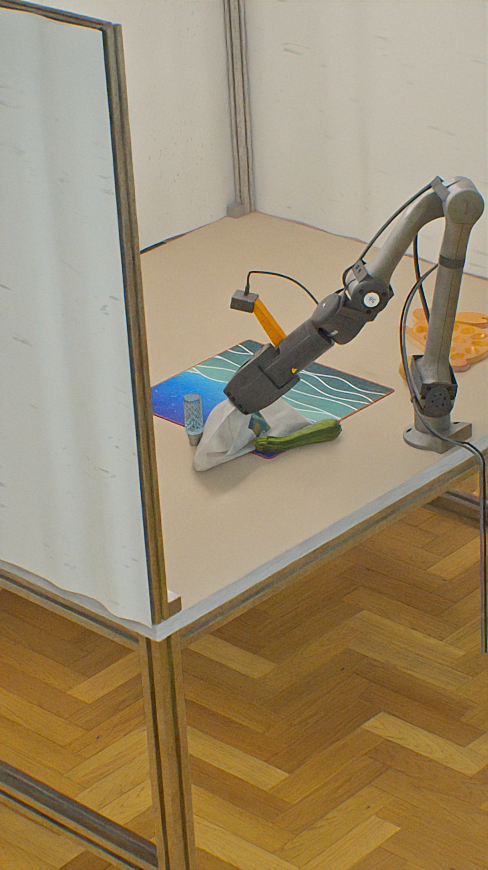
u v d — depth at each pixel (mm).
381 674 4928
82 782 4643
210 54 5095
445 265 4105
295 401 4426
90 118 3388
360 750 4689
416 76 4827
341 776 4614
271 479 4162
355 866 4361
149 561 3697
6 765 4317
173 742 3878
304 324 4150
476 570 5284
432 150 4867
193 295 4894
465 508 5091
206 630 3859
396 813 4499
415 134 4889
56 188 3504
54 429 3723
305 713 4815
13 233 3606
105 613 3832
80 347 3600
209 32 5074
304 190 5178
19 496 3864
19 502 3870
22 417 3772
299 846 4423
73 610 3921
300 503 4079
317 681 4918
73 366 3638
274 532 3994
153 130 5048
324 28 4947
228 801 4562
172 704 3865
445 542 5401
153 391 4497
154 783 3933
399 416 4353
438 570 5292
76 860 4422
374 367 4543
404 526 5477
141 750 4730
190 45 5045
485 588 4317
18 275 3636
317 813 4512
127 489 3654
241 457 4242
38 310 3634
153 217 5125
